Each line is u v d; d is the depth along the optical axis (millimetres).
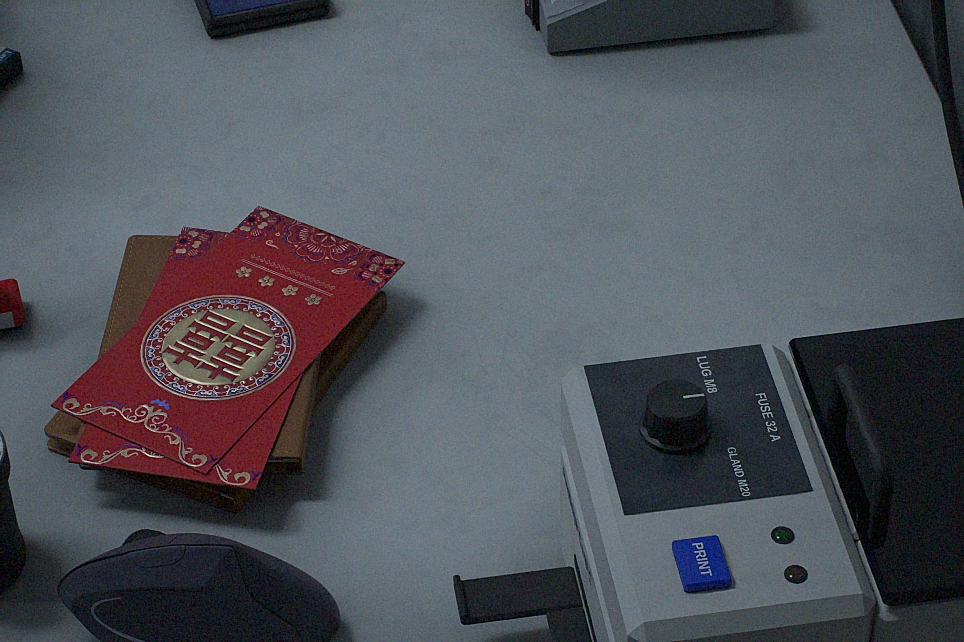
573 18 1307
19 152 1267
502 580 996
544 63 1318
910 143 1258
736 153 1254
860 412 912
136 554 972
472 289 1178
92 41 1341
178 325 1122
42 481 1086
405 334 1155
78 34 1347
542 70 1313
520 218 1218
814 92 1293
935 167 1242
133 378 1096
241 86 1307
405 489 1077
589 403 953
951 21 1332
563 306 1167
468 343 1149
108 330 1124
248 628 986
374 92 1301
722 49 1324
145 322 1125
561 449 998
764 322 1156
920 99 1286
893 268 1184
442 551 1049
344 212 1225
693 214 1218
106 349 1114
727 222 1213
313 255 1160
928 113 1277
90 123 1285
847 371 929
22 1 1372
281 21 1347
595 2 1305
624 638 879
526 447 1096
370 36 1340
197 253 1163
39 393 1129
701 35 1334
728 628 870
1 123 1286
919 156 1250
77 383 1094
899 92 1291
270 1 1346
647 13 1313
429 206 1227
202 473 1050
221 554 960
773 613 872
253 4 1344
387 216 1222
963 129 1333
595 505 918
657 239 1204
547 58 1321
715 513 907
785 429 939
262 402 1083
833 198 1225
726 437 936
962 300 1165
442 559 1045
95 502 1075
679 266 1188
